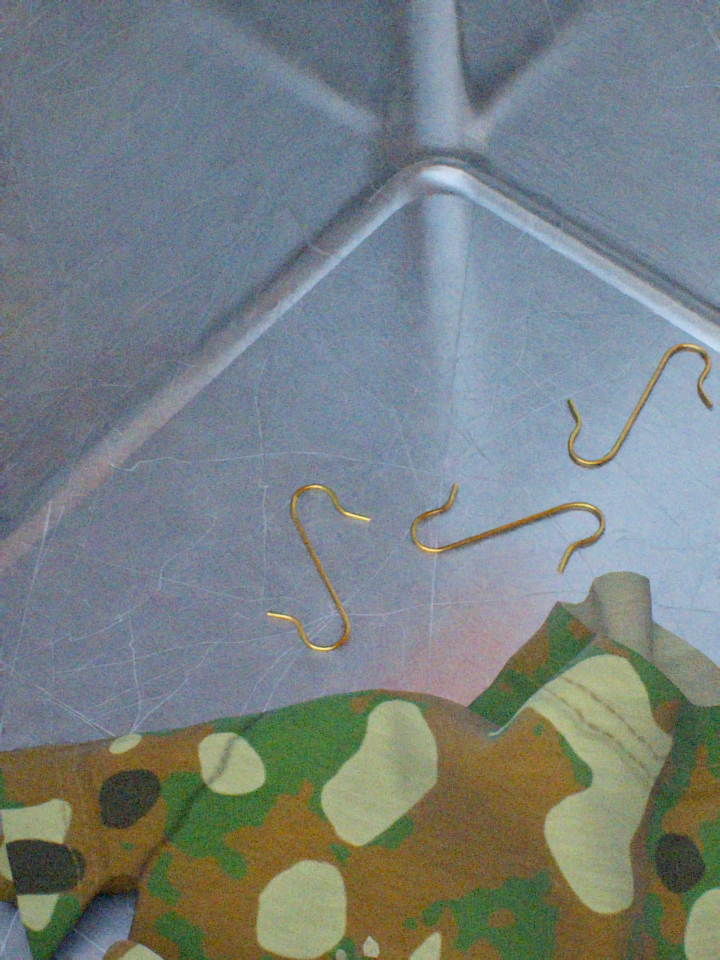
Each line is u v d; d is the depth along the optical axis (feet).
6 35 1.398
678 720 1.525
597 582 1.600
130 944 1.459
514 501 1.718
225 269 1.762
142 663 1.659
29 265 1.553
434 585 1.681
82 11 1.444
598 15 1.629
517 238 1.862
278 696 1.637
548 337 1.803
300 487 1.738
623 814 1.486
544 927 1.469
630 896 1.479
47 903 1.522
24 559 1.717
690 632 1.644
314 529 1.715
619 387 1.771
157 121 1.578
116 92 1.521
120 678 1.653
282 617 1.669
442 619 1.664
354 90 1.767
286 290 1.841
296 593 1.684
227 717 1.584
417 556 1.696
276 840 1.529
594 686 1.483
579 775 1.466
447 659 1.645
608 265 1.834
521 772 1.466
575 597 1.667
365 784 1.551
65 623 1.683
